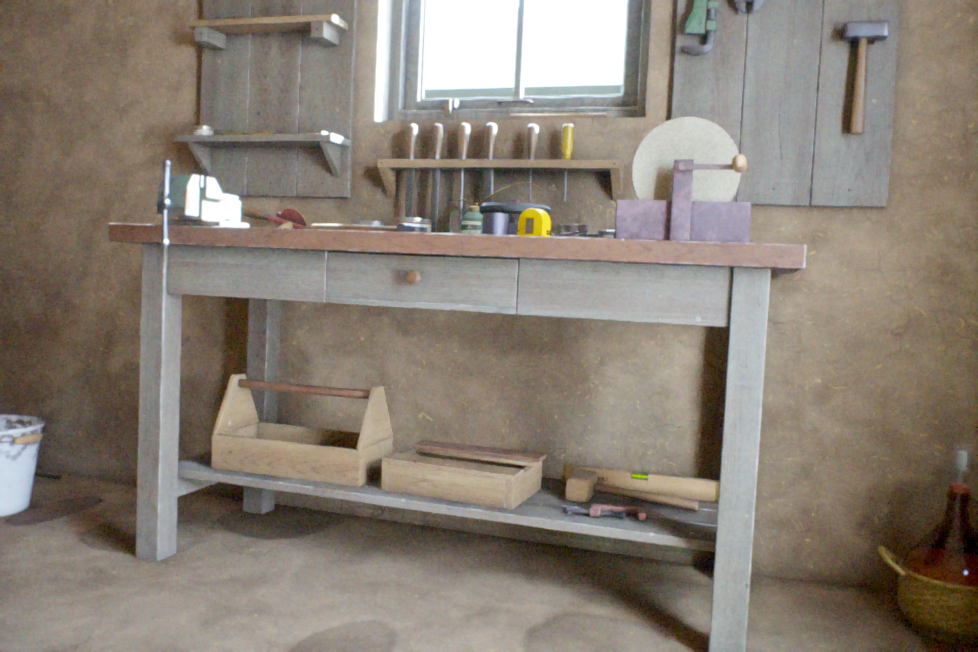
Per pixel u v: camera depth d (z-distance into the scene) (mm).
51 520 2363
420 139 2440
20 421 2565
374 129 2483
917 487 2071
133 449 2804
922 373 2057
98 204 2810
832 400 2124
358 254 1885
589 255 1664
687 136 1709
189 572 2019
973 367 2022
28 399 2938
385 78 2526
